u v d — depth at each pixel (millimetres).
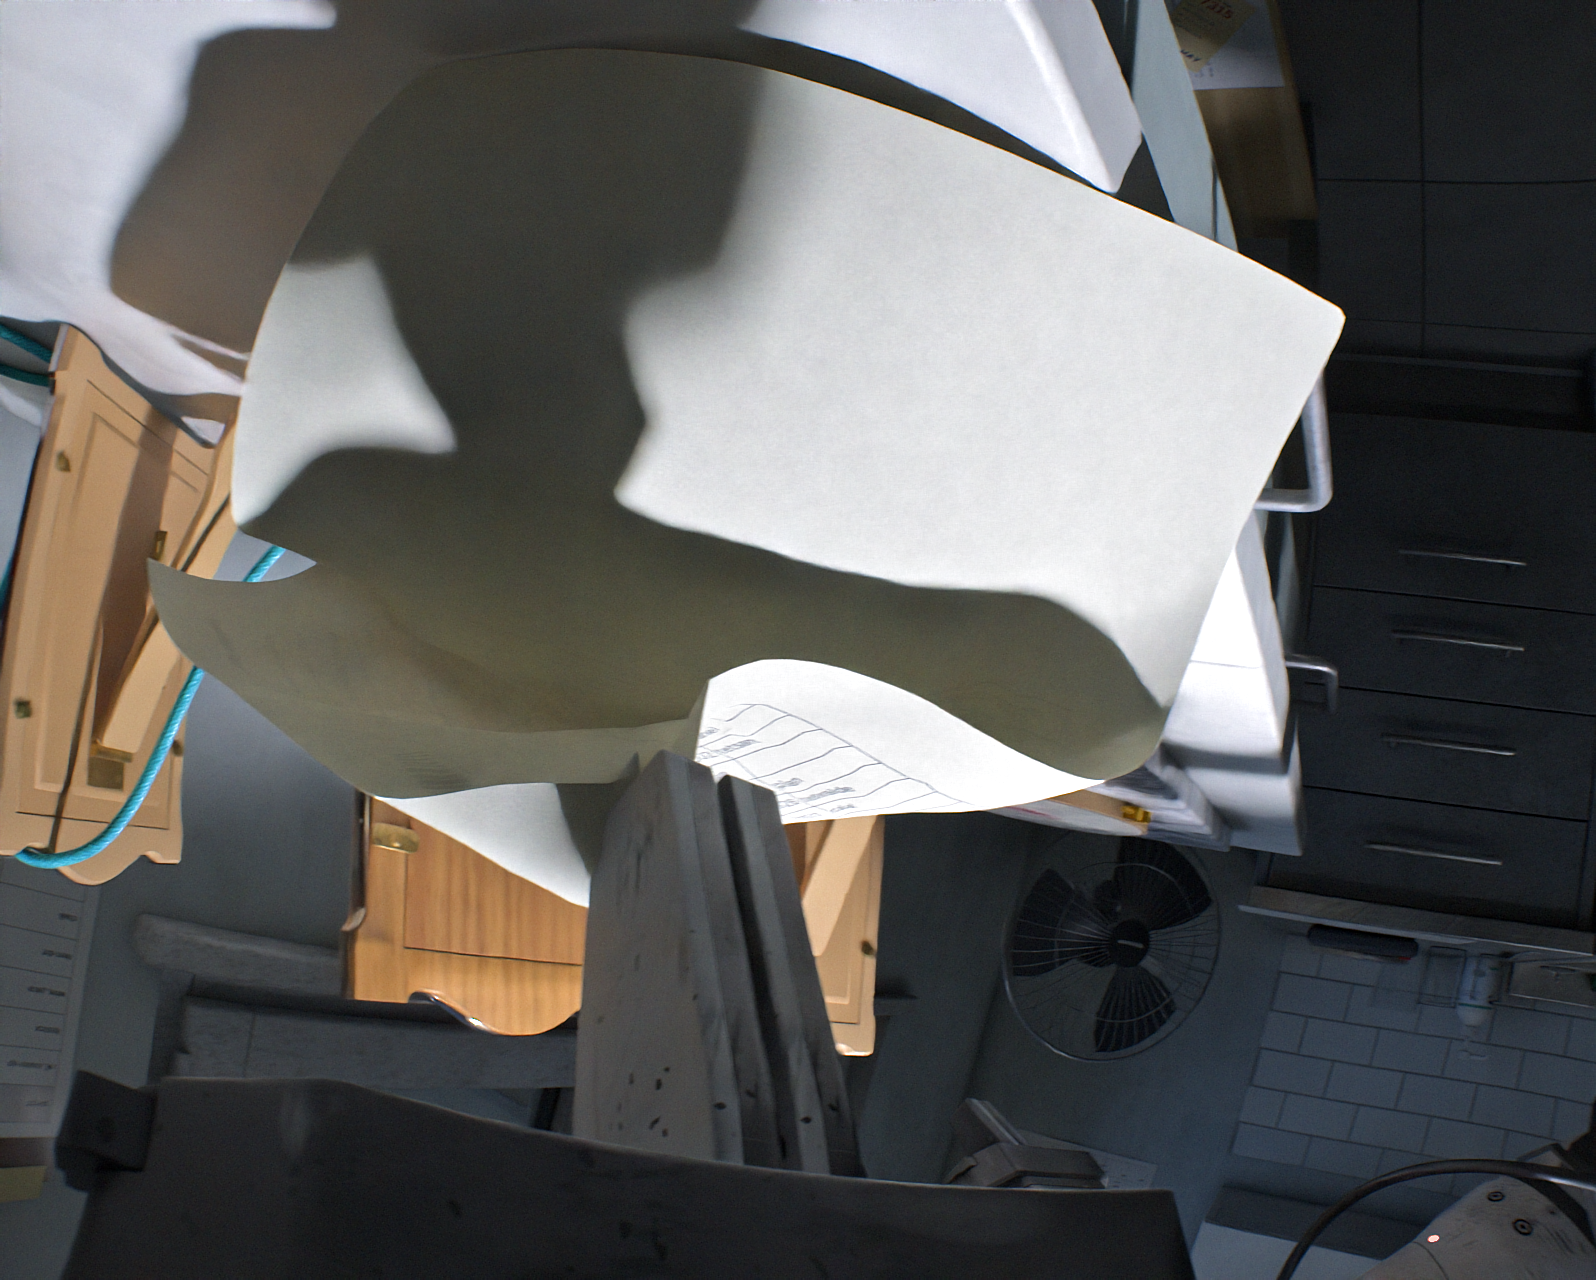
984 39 113
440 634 211
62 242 226
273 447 134
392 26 131
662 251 128
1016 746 230
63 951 503
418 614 191
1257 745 450
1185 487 204
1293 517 871
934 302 139
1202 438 196
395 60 140
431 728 178
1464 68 832
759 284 132
